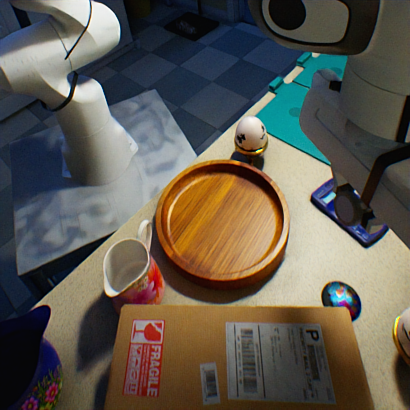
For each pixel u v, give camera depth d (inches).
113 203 32.45
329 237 24.91
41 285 30.05
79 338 22.10
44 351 18.42
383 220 14.27
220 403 16.43
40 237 30.76
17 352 20.57
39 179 35.68
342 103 13.56
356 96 12.65
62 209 32.65
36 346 20.78
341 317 18.43
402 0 10.26
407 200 13.02
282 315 18.83
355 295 21.71
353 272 23.00
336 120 15.64
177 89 97.00
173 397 16.82
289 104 35.16
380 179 14.07
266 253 24.21
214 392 16.76
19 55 25.70
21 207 33.38
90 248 30.28
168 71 103.84
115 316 22.79
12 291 61.04
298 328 18.28
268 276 23.47
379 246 24.03
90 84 31.01
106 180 34.10
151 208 28.45
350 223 16.00
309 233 25.30
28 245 30.33
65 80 28.44
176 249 25.20
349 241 24.53
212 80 98.06
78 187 34.32
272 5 12.19
